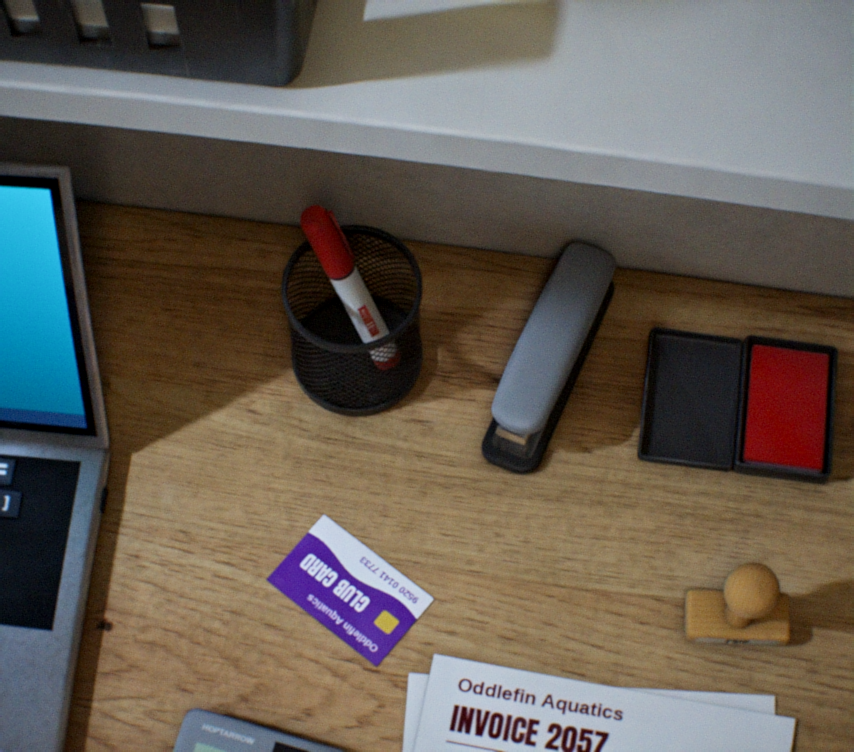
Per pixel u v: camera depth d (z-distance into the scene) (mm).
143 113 594
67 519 1057
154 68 582
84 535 1053
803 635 1045
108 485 1084
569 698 1026
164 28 575
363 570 1061
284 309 1136
